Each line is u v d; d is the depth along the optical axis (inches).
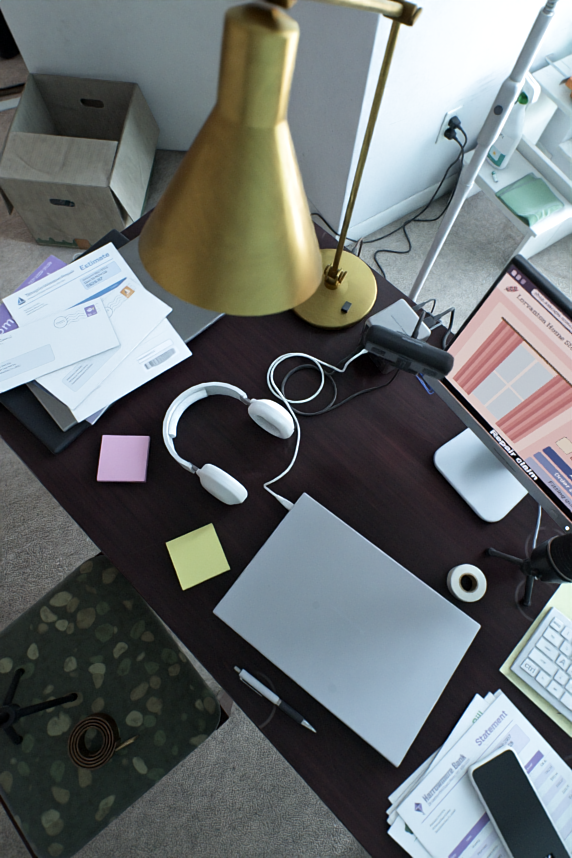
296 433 32.94
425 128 61.35
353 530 30.19
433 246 43.57
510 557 29.63
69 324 33.57
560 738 27.61
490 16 51.68
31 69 66.97
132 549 30.29
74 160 61.53
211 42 62.68
